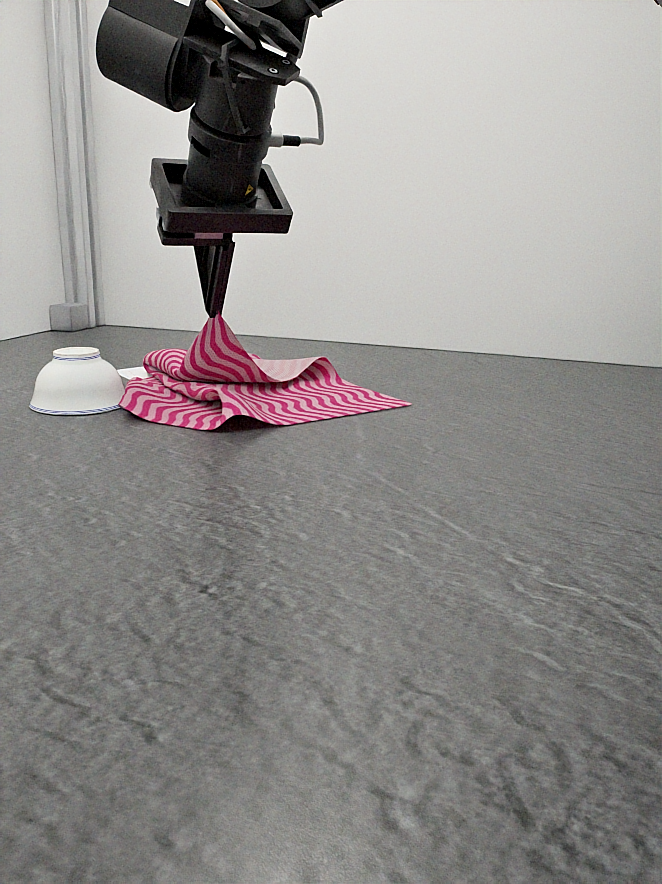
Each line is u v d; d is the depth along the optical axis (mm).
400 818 180
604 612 282
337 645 255
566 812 183
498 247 833
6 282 863
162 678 233
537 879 163
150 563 312
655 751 205
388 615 276
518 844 172
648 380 746
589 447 502
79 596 282
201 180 504
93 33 893
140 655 245
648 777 195
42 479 408
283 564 315
